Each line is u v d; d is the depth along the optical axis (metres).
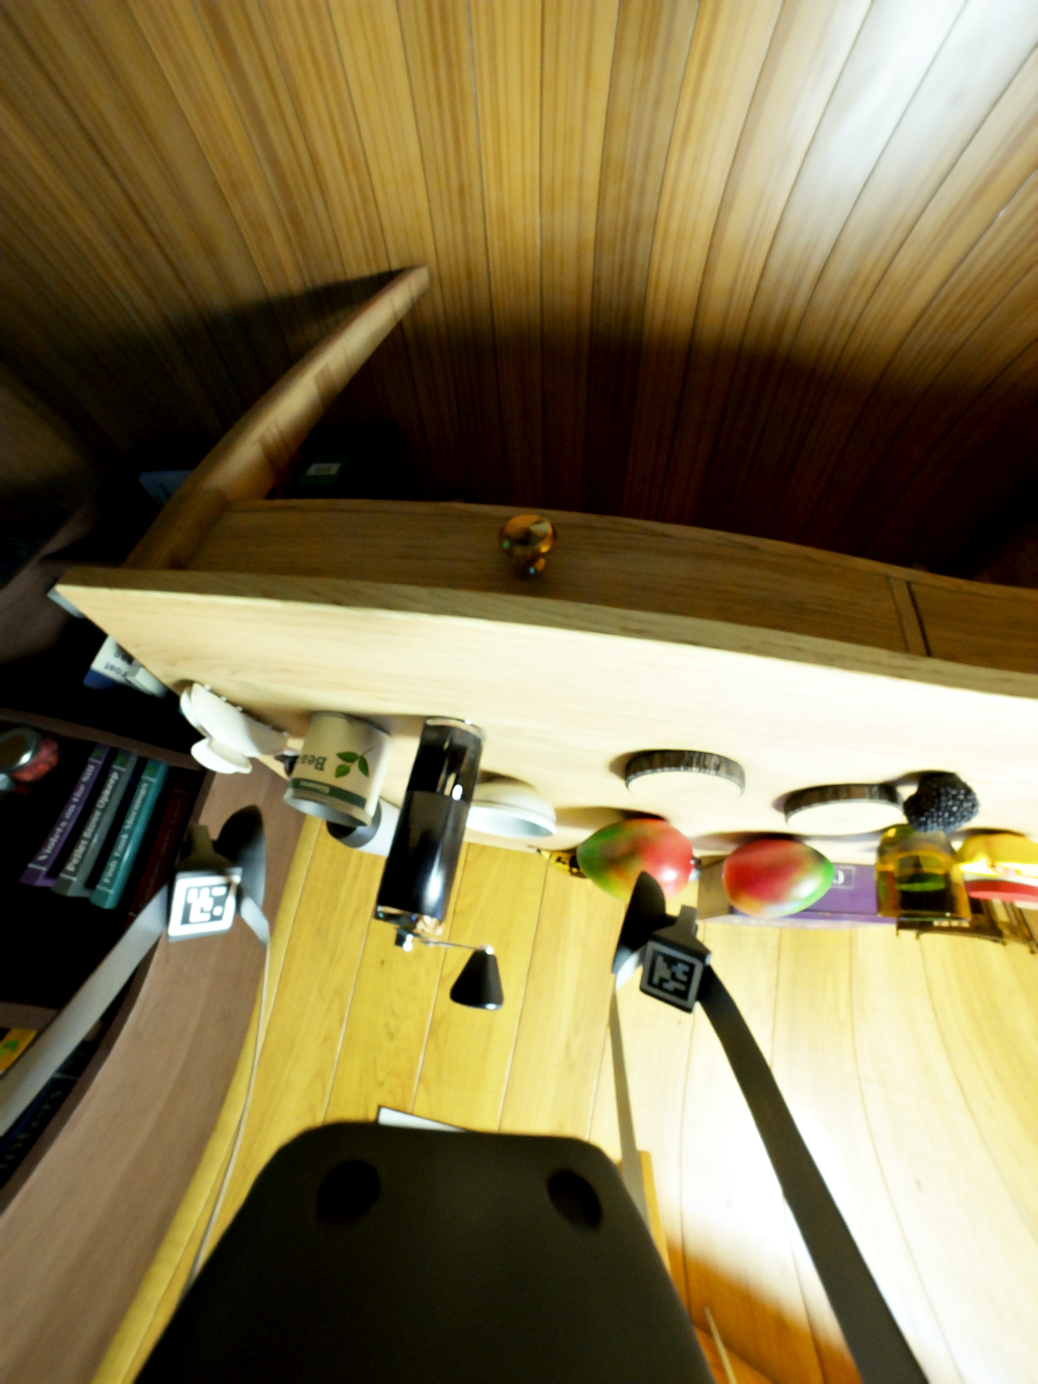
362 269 0.662
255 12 0.503
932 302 0.576
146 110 0.575
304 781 0.361
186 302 0.737
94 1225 0.467
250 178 0.589
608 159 0.514
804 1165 0.064
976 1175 0.563
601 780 0.414
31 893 0.760
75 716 0.952
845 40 0.455
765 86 0.469
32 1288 0.435
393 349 0.795
